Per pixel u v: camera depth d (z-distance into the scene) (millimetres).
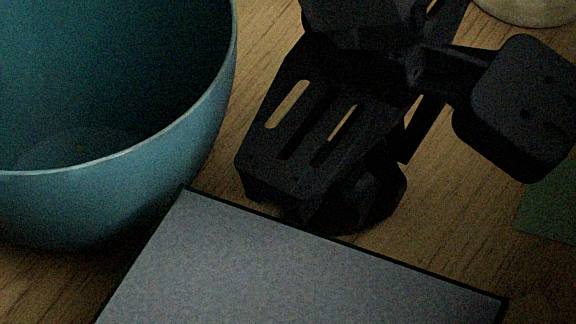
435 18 564
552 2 803
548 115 537
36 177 579
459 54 549
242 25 814
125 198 611
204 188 729
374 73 573
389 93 578
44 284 688
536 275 686
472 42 800
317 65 605
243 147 586
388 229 708
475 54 559
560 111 539
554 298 676
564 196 719
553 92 541
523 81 540
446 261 693
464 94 544
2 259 700
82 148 750
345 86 596
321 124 586
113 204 611
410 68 558
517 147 530
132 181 602
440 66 560
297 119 590
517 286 681
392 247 700
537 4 803
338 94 594
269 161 579
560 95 541
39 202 595
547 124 538
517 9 805
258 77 784
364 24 536
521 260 692
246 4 826
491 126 530
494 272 688
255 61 793
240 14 821
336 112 588
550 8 803
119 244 705
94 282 688
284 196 573
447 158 740
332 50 579
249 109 767
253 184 583
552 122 536
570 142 535
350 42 549
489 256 694
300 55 610
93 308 678
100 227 629
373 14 530
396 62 556
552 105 539
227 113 766
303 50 611
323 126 585
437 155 741
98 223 623
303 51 611
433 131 753
